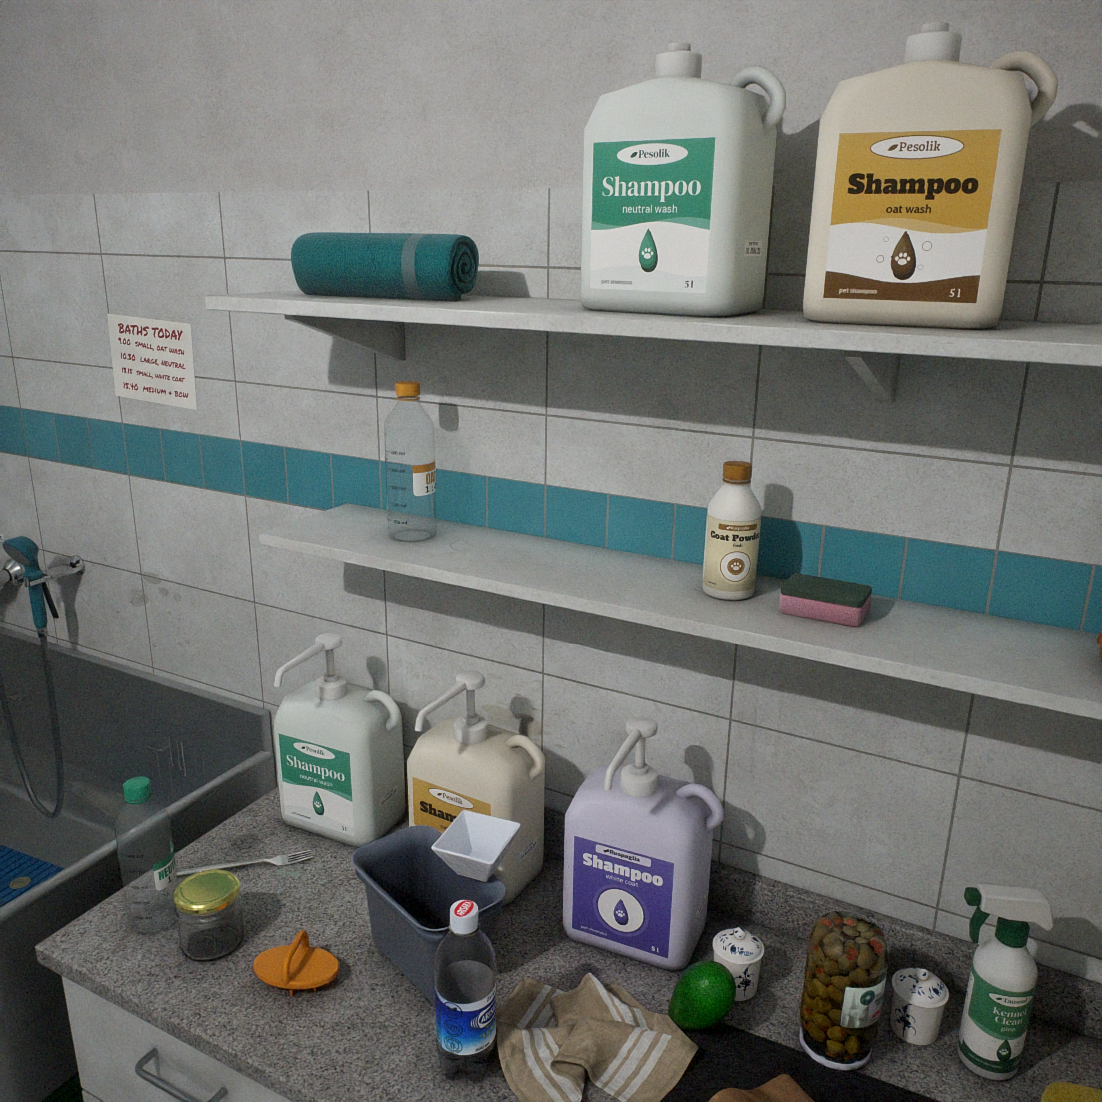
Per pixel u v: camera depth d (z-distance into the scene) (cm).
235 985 126.3
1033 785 117.4
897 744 124.2
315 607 168.2
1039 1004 122.0
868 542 119.1
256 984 126.5
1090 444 104.7
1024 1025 111.3
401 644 160.9
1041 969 121.4
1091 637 108.1
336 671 170.0
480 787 136.7
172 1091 122.4
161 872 133.3
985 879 123.4
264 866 150.2
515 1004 123.6
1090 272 100.5
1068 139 99.1
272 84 144.4
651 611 113.8
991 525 111.7
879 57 105.3
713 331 94.7
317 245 125.1
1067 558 108.8
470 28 127.0
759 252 104.6
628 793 127.4
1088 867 116.9
